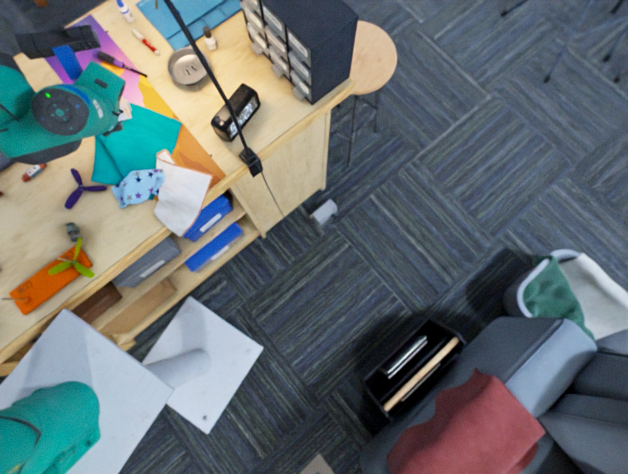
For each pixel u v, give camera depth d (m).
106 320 1.206
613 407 0.916
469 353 1.387
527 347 1.113
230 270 1.719
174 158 0.920
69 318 0.811
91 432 0.749
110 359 0.792
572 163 1.857
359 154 1.861
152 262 1.156
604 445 0.933
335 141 1.878
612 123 1.910
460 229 1.772
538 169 1.848
